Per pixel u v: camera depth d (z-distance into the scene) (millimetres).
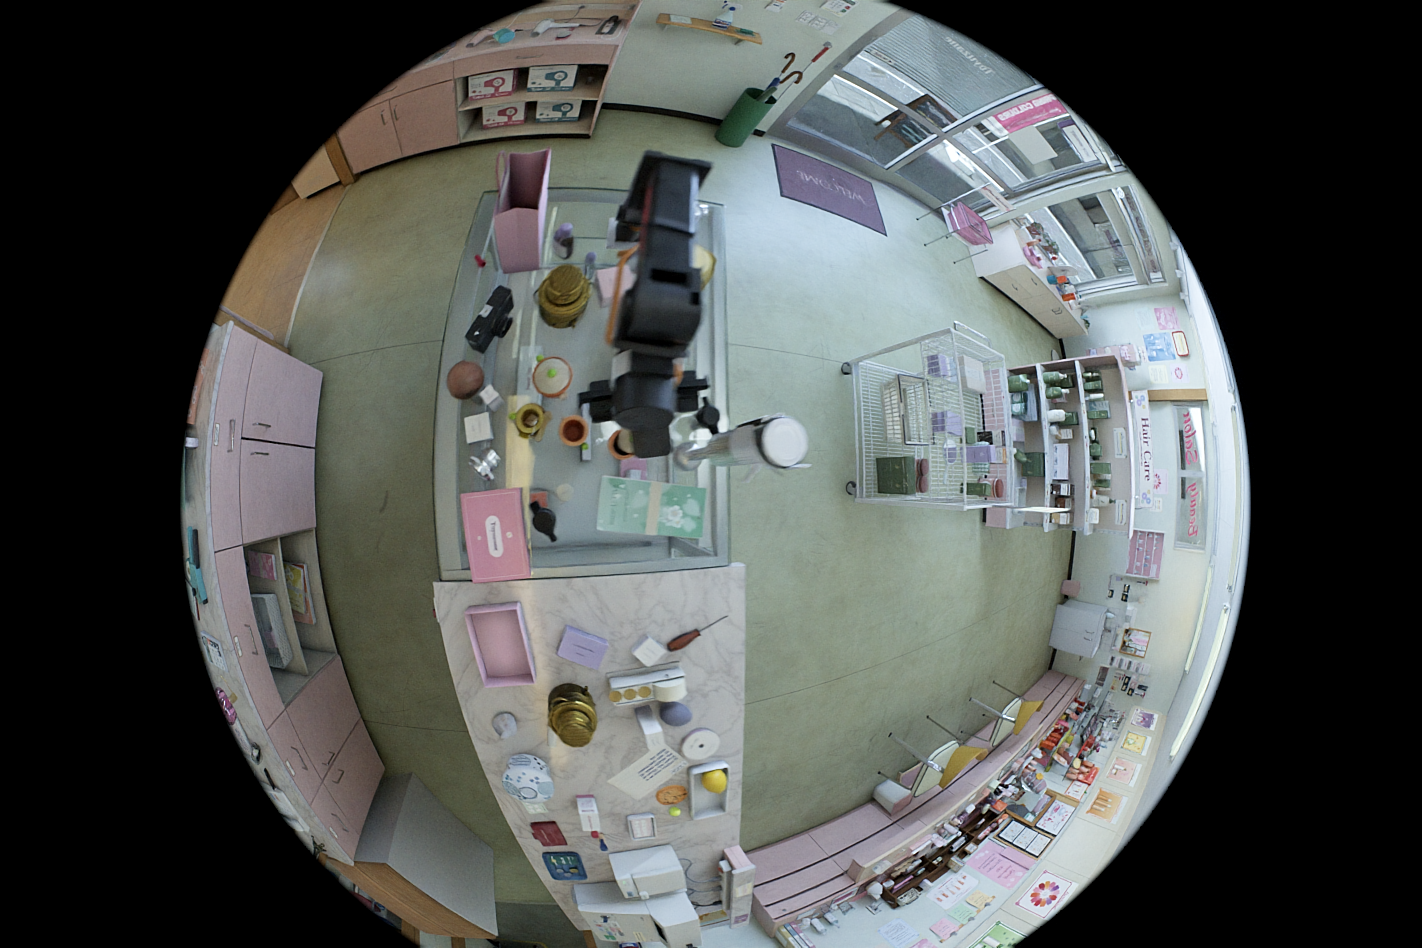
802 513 1998
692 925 637
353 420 1182
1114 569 2980
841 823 2245
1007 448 2341
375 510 1260
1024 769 2231
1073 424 1922
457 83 587
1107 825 887
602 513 745
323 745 699
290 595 933
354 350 1140
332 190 777
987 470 1562
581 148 1426
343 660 1162
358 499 1220
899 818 2149
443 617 642
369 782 922
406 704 1302
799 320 1945
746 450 496
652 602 801
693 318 334
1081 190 1130
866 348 2118
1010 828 1734
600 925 624
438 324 1311
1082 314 2792
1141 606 2467
